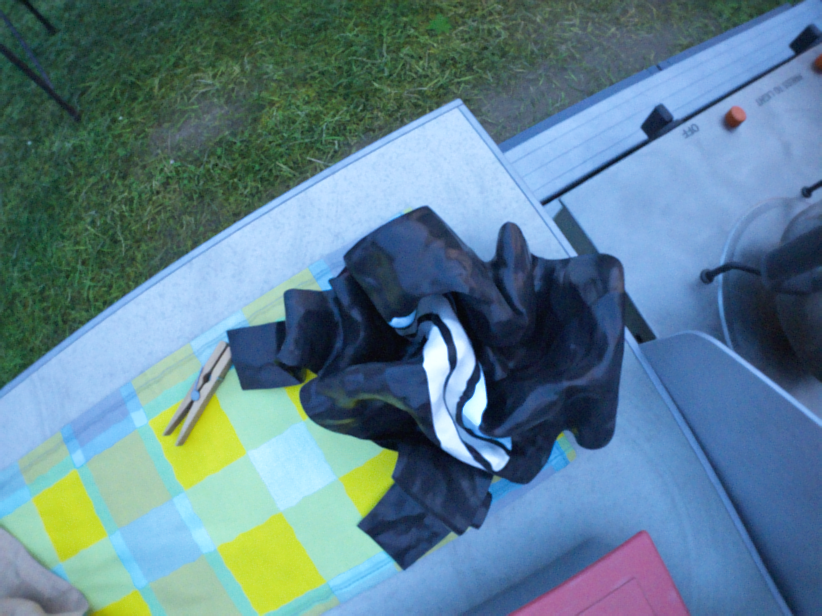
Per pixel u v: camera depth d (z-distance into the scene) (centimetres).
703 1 133.9
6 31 132.3
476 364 22.3
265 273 30.2
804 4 48.8
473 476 24.7
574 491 27.5
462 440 22.6
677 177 34.2
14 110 125.3
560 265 29.0
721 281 32.3
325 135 119.9
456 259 21.5
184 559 26.3
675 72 45.4
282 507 27.2
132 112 123.4
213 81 124.1
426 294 21.3
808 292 24.9
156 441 27.9
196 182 115.6
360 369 22.2
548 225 30.9
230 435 28.0
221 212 116.4
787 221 33.5
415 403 21.1
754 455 22.7
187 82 125.1
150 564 26.2
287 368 26.5
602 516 27.1
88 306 109.8
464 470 24.8
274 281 30.1
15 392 28.5
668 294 32.3
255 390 28.6
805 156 35.0
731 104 35.8
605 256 25.6
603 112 44.0
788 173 34.5
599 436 24.6
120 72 123.8
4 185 119.0
